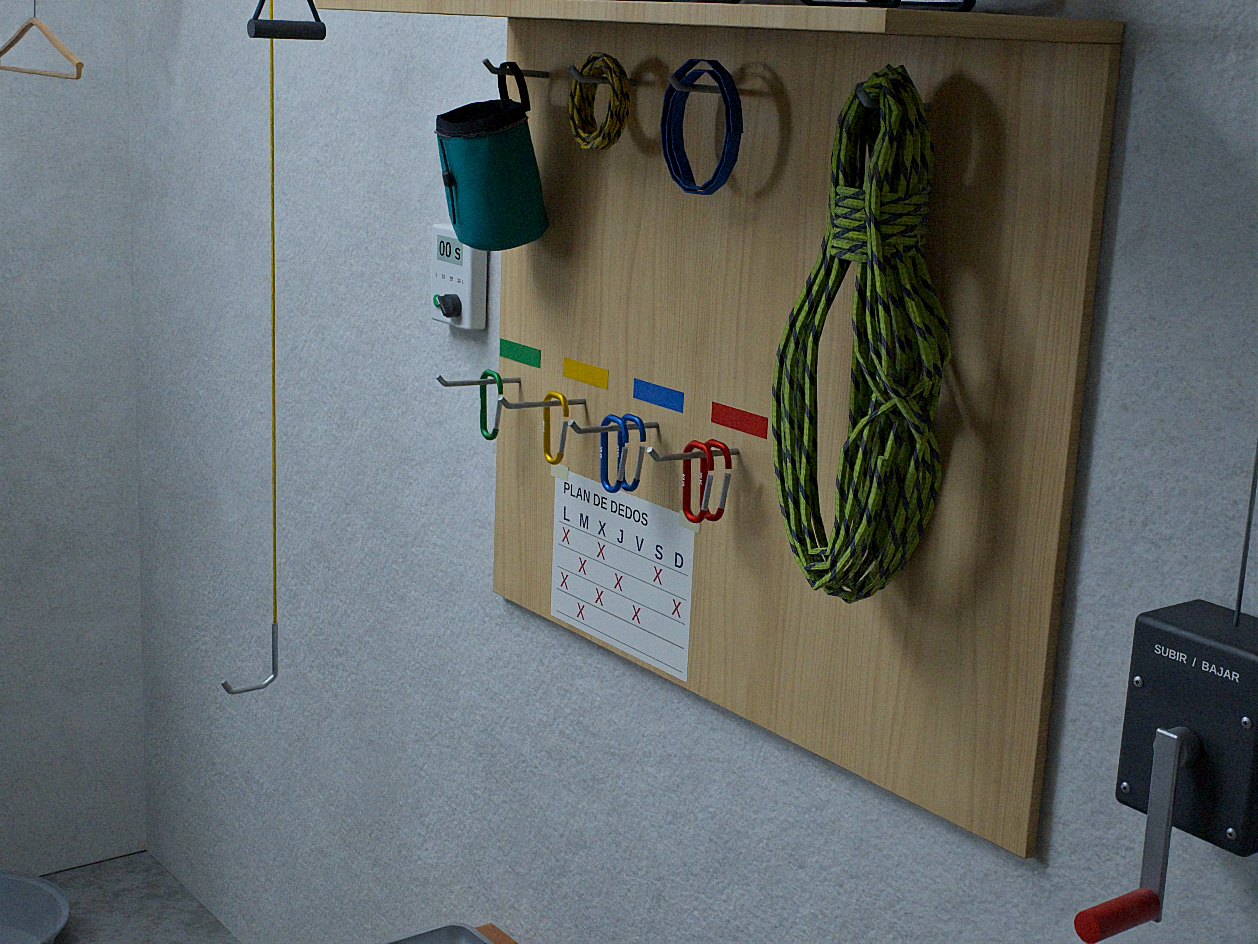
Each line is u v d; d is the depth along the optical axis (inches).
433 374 105.59
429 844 112.52
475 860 108.08
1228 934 64.69
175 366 136.55
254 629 130.28
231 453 130.04
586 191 90.00
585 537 93.49
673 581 87.80
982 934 74.61
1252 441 61.59
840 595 73.57
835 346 76.71
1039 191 66.90
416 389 107.40
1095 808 68.99
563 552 95.31
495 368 100.05
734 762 86.72
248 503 128.65
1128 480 65.99
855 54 73.79
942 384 71.96
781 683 82.11
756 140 79.30
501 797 104.78
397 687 113.60
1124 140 64.44
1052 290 66.93
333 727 121.63
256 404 125.69
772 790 84.63
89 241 138.79
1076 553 68.33
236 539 131.05
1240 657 58.55
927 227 71.65
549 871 101.44
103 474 143.66
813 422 74.84
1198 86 61.73
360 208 110.44
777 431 74.00
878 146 68.35
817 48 75.55
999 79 67.84
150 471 143.03
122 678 148.57
